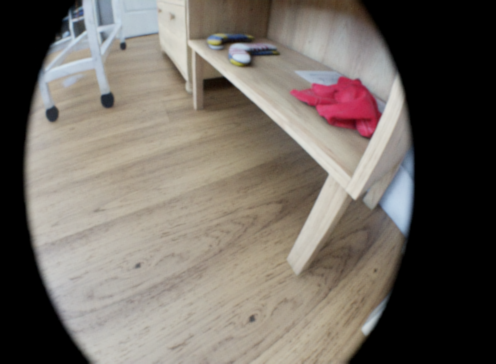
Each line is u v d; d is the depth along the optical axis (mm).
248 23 808
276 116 344
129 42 1937
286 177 614
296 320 341
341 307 354
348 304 357
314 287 384
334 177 252
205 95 1014
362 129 300
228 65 512
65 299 325
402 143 239
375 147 189
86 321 309
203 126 798
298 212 521
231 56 540
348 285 385
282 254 435
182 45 902
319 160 272
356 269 409
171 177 584
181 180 578
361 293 370
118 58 1488
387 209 524
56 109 763
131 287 365
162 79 1151
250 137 762
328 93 387
